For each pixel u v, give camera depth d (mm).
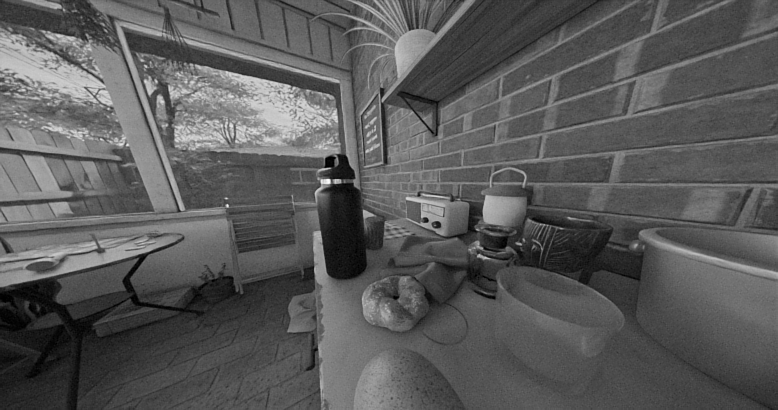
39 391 640
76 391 579
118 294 760
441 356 151
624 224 265
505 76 385
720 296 122
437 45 336
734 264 113
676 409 114
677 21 209
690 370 137
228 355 763
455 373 137
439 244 340
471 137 484
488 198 342
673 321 147
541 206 360
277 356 756
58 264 569
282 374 684
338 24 1248
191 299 1129
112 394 627
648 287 167
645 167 241
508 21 287
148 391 635
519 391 125
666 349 154
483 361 146
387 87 884
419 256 296
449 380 133
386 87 898
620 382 129
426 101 568
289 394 619
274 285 1276
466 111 487
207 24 960
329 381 133
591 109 278
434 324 184
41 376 690
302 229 1444
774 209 177
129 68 891
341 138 2143
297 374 684
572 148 304
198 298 1144
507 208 313
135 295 785
